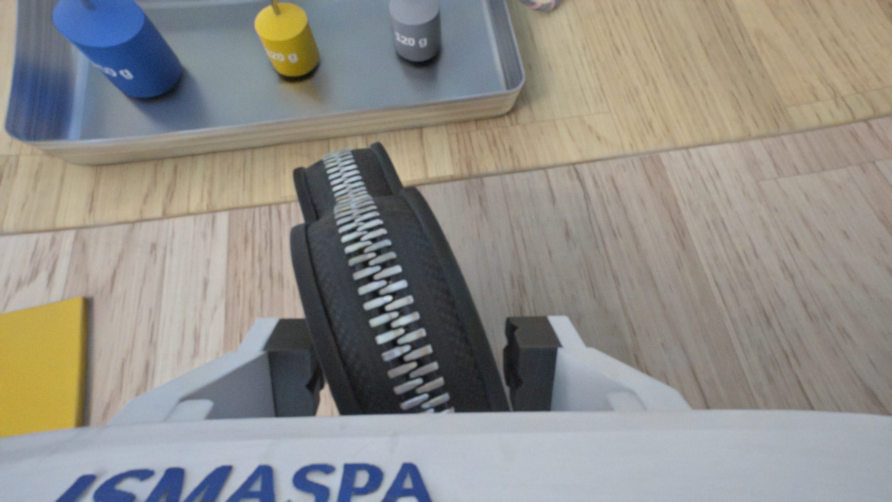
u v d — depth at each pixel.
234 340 0.224
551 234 0.243
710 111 0.271
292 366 0.103
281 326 0.110
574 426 0.069
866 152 0.258
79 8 0.247
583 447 0.065
